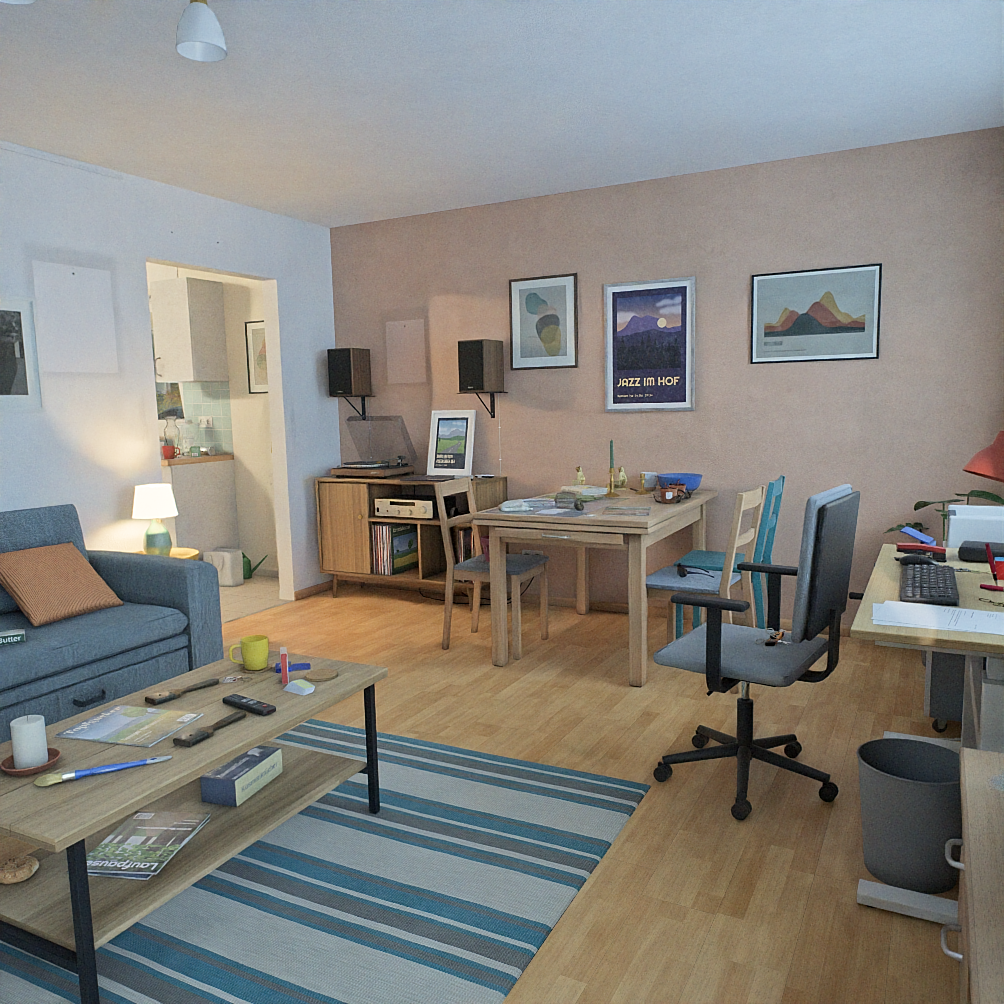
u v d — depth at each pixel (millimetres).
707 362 4467
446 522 4138
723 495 4515
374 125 3522
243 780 2278
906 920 1976
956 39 2793
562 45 2770
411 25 2599
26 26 2547
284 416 5224
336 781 2392
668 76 3058
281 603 5289
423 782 2736
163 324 5917
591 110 3399
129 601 3639
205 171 4149
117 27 2568
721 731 3117
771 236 4236
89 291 4000
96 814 1646
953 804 2028
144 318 4281
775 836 2366
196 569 3500
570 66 2946
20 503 3741
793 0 2491
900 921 1973
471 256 5060
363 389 5423
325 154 3913
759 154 4071
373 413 5553
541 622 4353
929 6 2550
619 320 4660
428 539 5083
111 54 2761
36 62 2811
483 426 5167
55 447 3878
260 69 2911
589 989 1769
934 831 2037
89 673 3078
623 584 4856
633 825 2445
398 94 3176
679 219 4443
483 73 2991
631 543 3539
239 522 6266
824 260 4133
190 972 1839
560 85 3122
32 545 3458
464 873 2201
